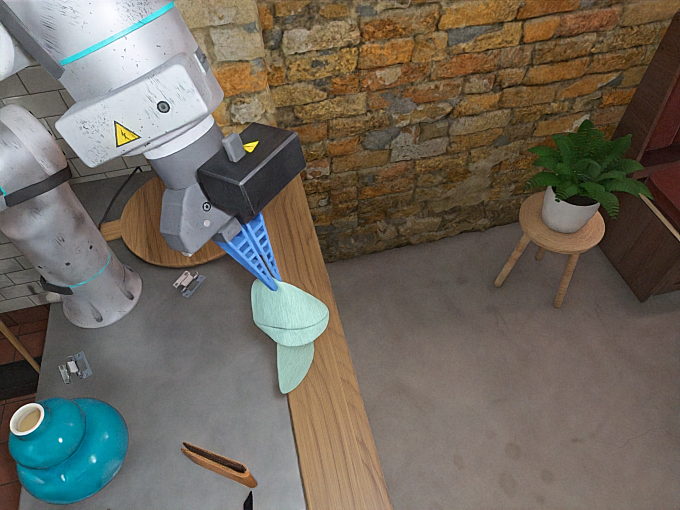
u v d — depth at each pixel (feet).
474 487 5.335
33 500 2.510
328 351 2.982
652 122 5.806
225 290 3.289
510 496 5.268
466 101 5.652
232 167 1.100
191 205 1.262
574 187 5.046
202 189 1.280
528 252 7.327
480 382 6.080
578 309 6.686
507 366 6.201
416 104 5.564
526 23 5.067
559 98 5.960
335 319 3.121
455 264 7.232
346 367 2.912
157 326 3.131
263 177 1.105
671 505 5.164
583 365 6.176
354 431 2.675
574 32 5.267
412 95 5.428
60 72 1.033
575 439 5.616
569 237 5.720
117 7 0.971
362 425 2.694
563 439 5.620
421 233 7.287
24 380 6.174
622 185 4.997
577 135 5.158
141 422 2.745
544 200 5.680
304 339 1.623
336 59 4.873
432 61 5.176
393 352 6.374
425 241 7.432
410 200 6.783
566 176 5.329
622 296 6.793
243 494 2.495
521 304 6.765
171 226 1.283
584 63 5.640
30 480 2.270
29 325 6.818
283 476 2.543
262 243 1.511
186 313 3.185
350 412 2.742
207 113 1.154
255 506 2.458
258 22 3.638
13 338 5.702
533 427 5.716
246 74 3.689
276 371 2.911
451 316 6.683
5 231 2.525
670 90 5.511
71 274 2.787
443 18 4.811
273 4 4.319
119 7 0.973
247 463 2.589
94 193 3.921
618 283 6.929
